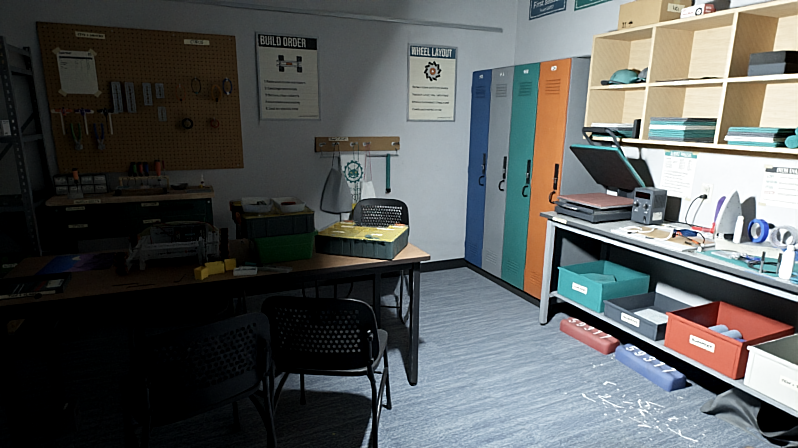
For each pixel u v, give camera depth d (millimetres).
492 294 3903
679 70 2793
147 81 3196
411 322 2488
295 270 2137
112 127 3172
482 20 4109
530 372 2724
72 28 2974
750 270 2024
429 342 3067
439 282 4166
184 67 3265
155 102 3241
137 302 1931
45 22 2915
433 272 4428
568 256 3455
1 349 1771
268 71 3502
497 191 3952
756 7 2178
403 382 2606
